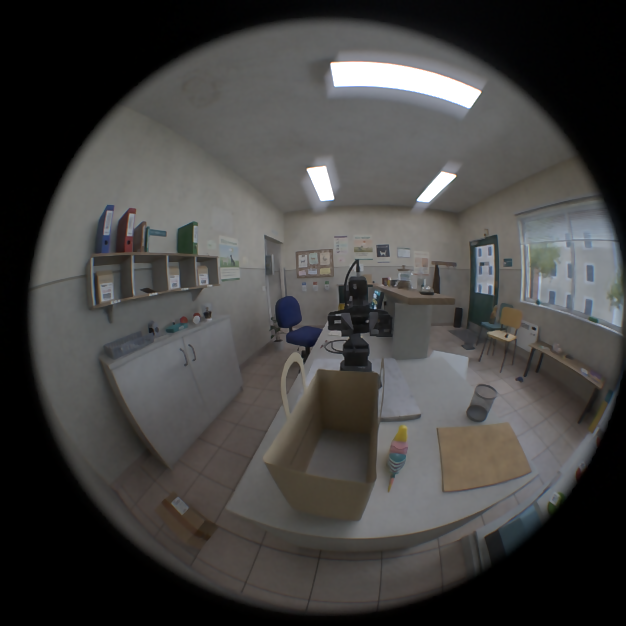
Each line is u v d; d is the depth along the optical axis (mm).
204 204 1414
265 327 3090
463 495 166
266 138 1236
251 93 541
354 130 1208
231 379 1579
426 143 1215
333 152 1648
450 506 155
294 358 285
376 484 266
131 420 533
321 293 4100
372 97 690
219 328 1462
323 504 176
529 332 1466
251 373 2194
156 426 637
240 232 2205
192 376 1078
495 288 2370
